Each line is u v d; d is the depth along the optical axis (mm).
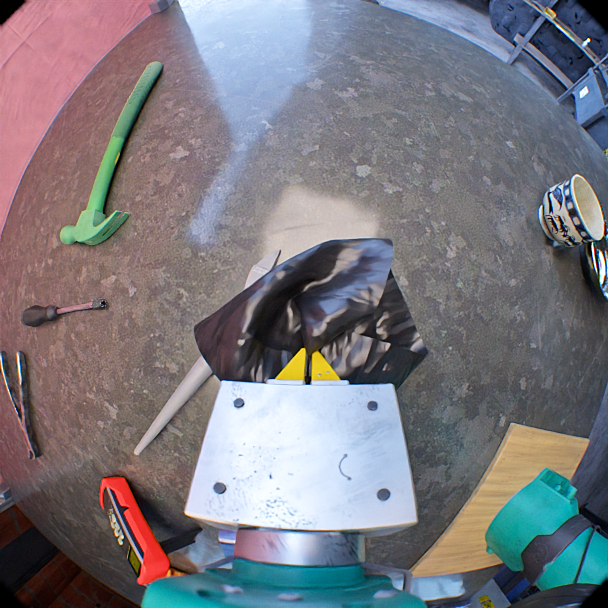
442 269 248
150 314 253
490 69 256
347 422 123
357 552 73
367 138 254
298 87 259
